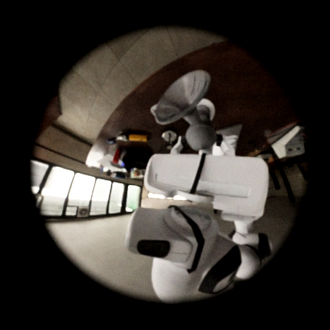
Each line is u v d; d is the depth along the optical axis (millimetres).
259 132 295
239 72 97
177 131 395
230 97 182
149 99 223
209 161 87
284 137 233
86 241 568
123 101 213
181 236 51
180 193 83
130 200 3315
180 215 77
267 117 192
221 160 80
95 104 667
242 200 55
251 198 50
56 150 699
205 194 77
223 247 64
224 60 83
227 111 241
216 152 425
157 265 50
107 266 389
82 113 708
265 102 140
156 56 336
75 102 499
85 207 1133
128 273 416
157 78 154
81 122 856
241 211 52
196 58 95
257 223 1390
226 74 116
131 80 527
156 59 363
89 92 481
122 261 571
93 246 567
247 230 186
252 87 119
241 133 344
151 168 128
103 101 672
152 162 132
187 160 102
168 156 120
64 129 823
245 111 213
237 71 97
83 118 799
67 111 544
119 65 346
